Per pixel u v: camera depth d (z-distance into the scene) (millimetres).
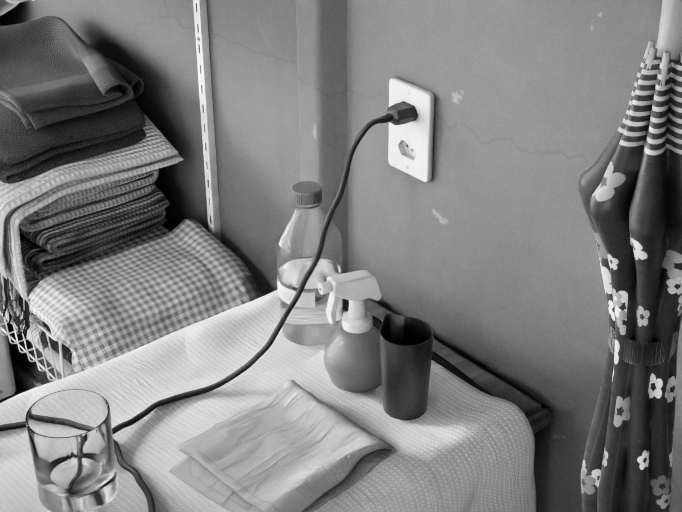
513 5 1314
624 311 830
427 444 1371
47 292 1824
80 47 1964
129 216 1933
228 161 1896
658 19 1169
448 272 1549
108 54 2103
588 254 1343
